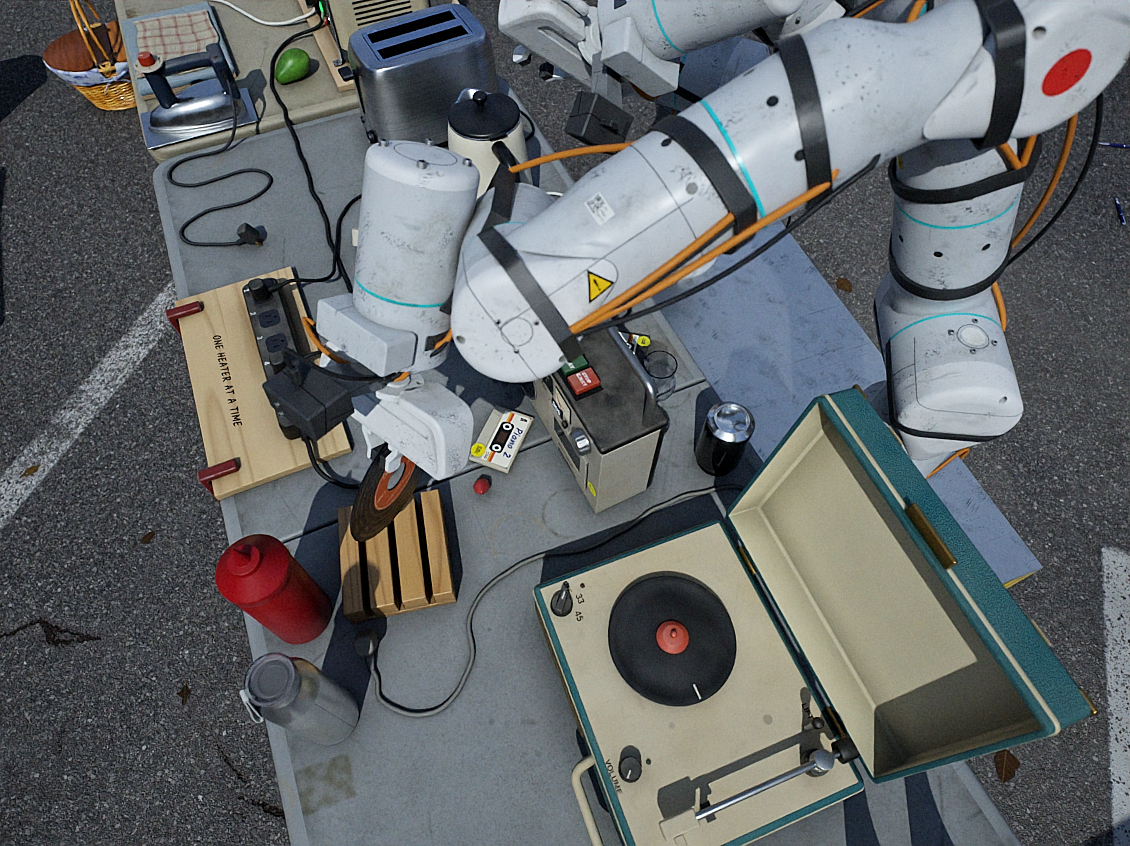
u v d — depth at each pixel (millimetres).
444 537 950
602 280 508
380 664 909
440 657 913
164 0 1739
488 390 1129
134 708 1581
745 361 1247
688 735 776
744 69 1010
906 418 758
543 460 1061
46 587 1728
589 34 799
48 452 1925
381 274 619
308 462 1048
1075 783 1486
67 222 2390
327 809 824
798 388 1216
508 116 1141
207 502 1842
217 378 1128
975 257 668
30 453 1924
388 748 857
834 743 735
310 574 972
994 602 596
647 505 1021
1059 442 1910
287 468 1042
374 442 781
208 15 1652
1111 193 2412
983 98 449
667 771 758
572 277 502
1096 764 1504
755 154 470
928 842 802
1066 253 2270
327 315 656
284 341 1120
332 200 1363
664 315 1212
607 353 929
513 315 513
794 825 811
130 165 2539
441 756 852
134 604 1703
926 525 616
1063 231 2321
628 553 888
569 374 904
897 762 759
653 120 2645
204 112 1444
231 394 1112
